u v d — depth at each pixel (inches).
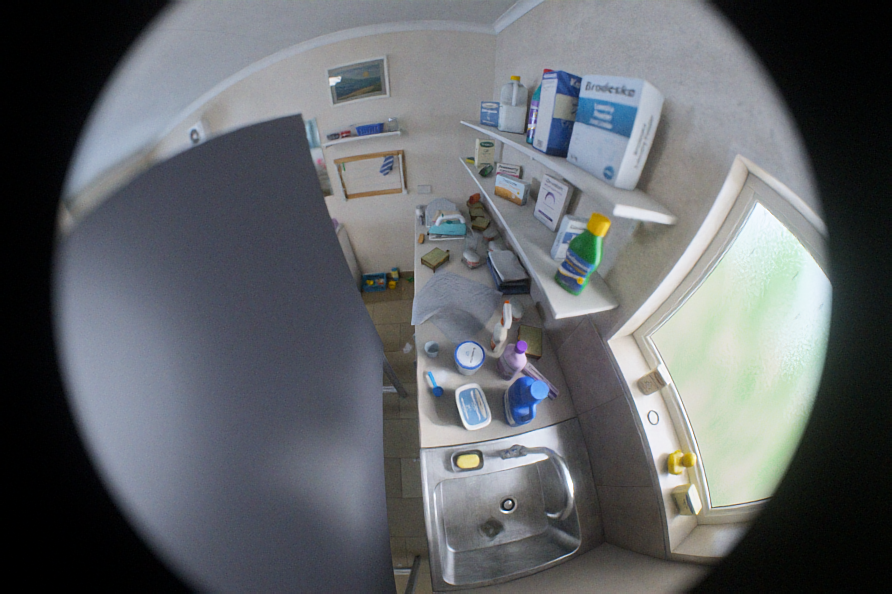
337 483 11.17
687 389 12.02
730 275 8.05
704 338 10.93
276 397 8.35
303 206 13.14
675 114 7.51
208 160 4.49
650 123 8.42
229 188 6.04
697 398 10.39
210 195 5.01
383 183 64.74
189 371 3.75
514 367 26.72
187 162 3.49
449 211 61.61
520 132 31.06
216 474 3.14
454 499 25.11
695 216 8.97
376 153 56.59
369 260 88.42
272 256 9.71
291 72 32.59
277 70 30.59
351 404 18.27
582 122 13.63
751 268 5.67
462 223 51.78
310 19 17.30
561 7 11.53
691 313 12.87
